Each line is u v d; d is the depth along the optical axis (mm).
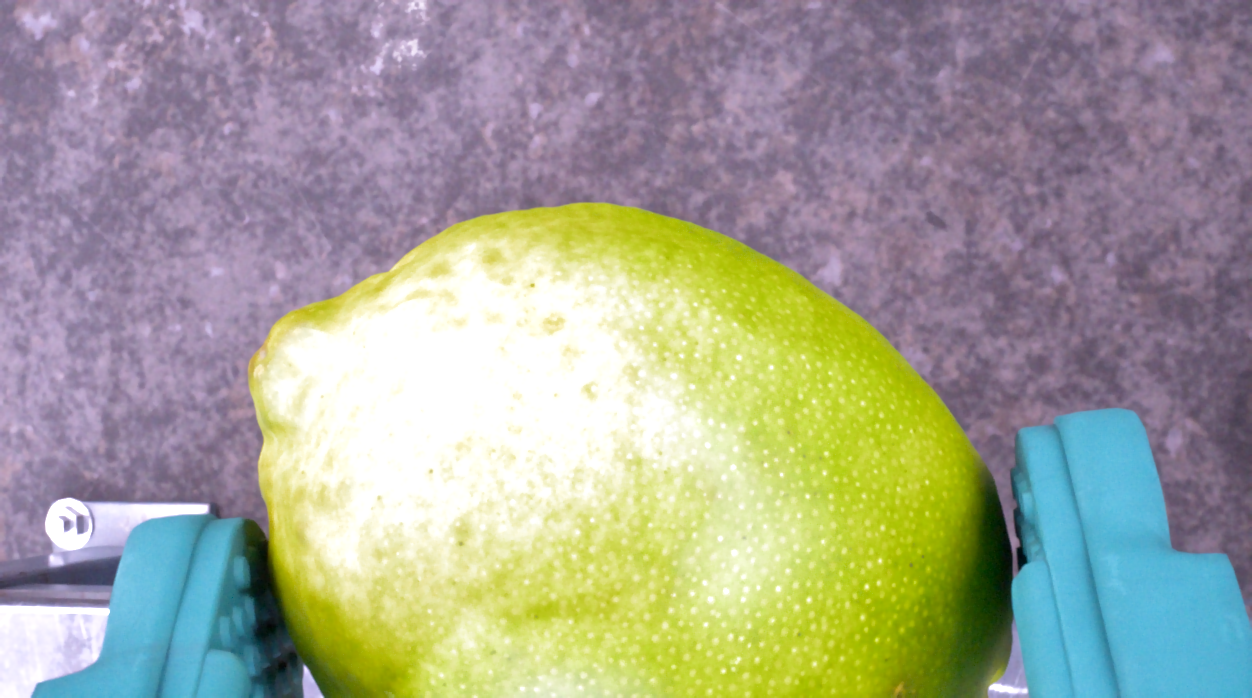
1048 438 213
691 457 201
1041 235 1301
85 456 1438
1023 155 1303
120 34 1431
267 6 1408
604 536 199
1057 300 1299
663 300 207
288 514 214
